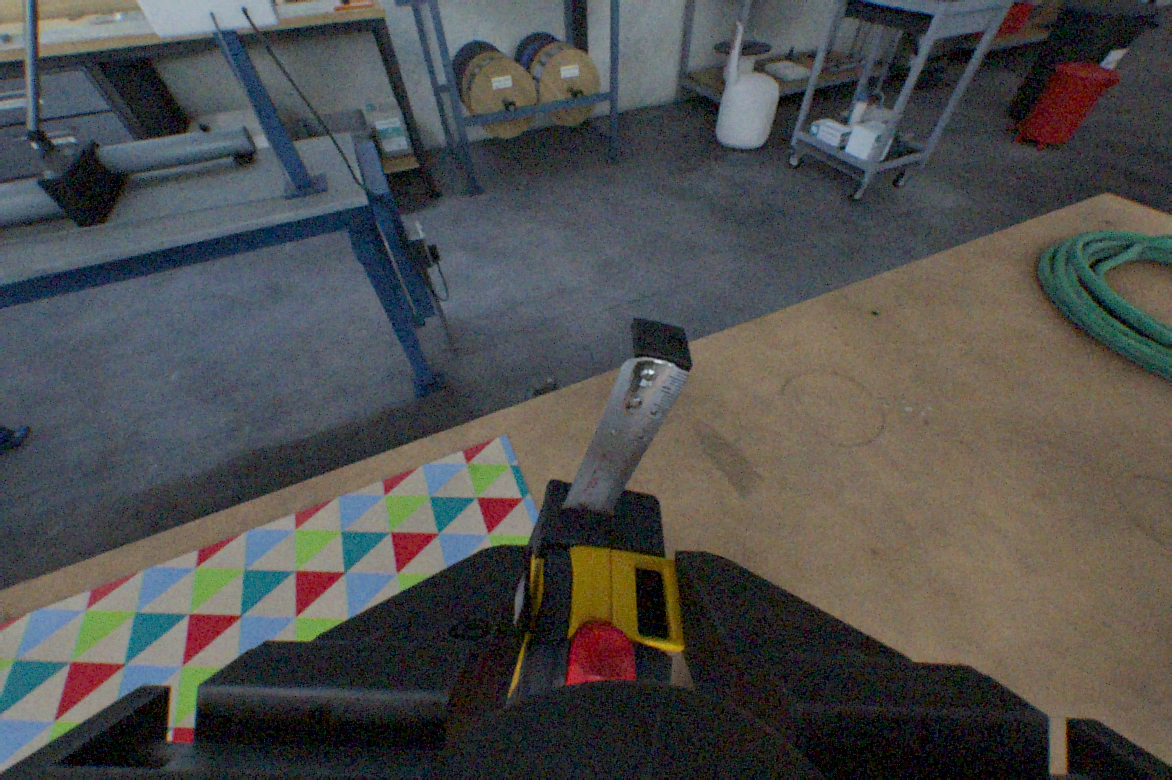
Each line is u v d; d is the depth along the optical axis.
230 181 1.197
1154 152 2.831
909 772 0.058
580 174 2.861
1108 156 2.813
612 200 2.619
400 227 1.249
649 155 3.023
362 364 1.780
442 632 0.087
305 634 0.310
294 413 1.624
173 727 0.277
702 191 2.661
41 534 1.342
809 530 0.349
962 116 3.323
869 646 0.088
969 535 0.343
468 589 0.107
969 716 0.059
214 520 0.369
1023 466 0.381
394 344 1.852
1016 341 0.479
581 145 3.170
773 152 2.998
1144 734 0.263
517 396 1.646
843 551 0.338
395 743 0.059
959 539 0.341
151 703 0.065
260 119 1.012
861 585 0.322
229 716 0.059
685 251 2.245
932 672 0.068
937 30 1.893
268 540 0.355
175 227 1.041
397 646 0.070
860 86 2.639
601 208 2.560
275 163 1.267
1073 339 0.479
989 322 0.500
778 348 0.483
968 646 0.295
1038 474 0.375
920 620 0.306
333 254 2.320
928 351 0.473
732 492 0.373
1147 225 0.621
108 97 1.895
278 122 1.029
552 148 3.149
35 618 0.322
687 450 0.401
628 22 3.169
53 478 1.471
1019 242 0.603
